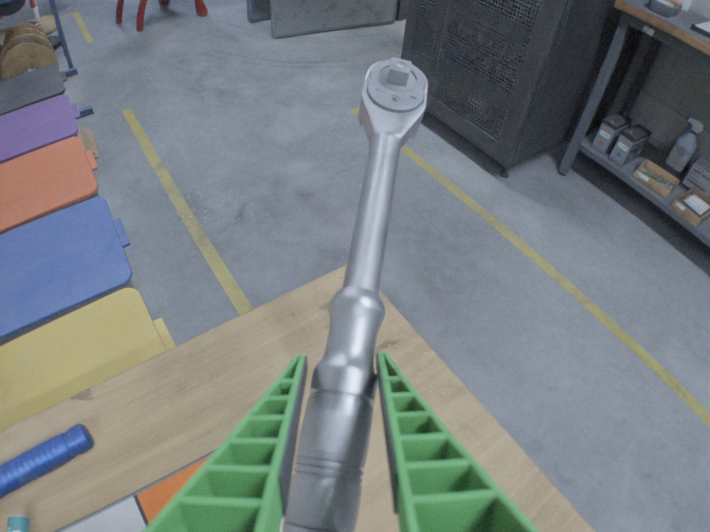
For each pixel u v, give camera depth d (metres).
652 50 1.852
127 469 0.367
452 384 0.455
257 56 2.750
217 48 2.816
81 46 2.833
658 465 1.172
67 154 1.128
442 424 0.127
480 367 1.376
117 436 0.386
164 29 3.044
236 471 0.106
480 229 1.800
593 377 1.373
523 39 1.574
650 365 1.414
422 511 0.095
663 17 1.391
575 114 2.003
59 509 0.333
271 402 0.144
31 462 0.332
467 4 1.709
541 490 0.384
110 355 0.748
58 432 0.380
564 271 1.682
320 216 1.776
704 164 1.809
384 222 0.207
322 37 3.032
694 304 1.620
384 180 0.216
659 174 1.878
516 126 1.787
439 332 1.454
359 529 0.355
